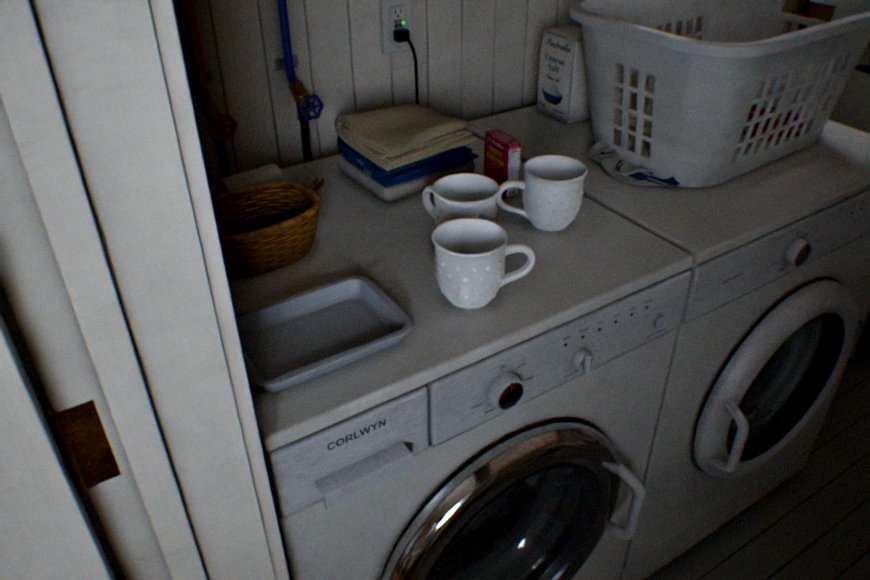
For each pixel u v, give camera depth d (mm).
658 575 1663
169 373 613
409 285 1025
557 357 1004
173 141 522
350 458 864
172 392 624
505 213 1201
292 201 1135
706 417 1343
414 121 1278
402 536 998
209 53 1289
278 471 807
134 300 564
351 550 960
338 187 1287
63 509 570
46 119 458
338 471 861
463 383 916
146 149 514
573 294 1003
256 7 1296
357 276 996
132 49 477
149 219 540
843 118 2077
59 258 505
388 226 1167
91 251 515
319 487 841
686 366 1242
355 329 934
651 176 1298
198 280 587
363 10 1413
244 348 903
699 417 1393
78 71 465
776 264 1242
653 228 1158
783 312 1303
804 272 1330
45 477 547
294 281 1036
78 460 603
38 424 523
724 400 1316
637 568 1574
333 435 829
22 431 519
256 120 1398
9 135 460
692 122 1184
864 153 1399
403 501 972
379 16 1437
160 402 622
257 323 935
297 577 923
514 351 944
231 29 1290
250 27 1307
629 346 1097
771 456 1565
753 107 1522
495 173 1248
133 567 694
